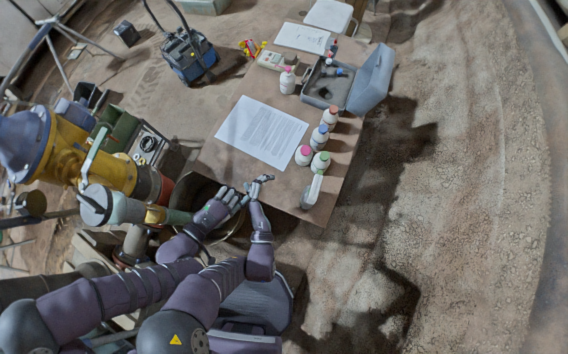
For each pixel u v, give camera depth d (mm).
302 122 892
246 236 1535
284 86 867
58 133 494
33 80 2061
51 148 444
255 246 557
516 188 499
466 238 650
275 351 492
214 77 1803
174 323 209
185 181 1347
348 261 1253
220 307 1190
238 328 1094
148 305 309
